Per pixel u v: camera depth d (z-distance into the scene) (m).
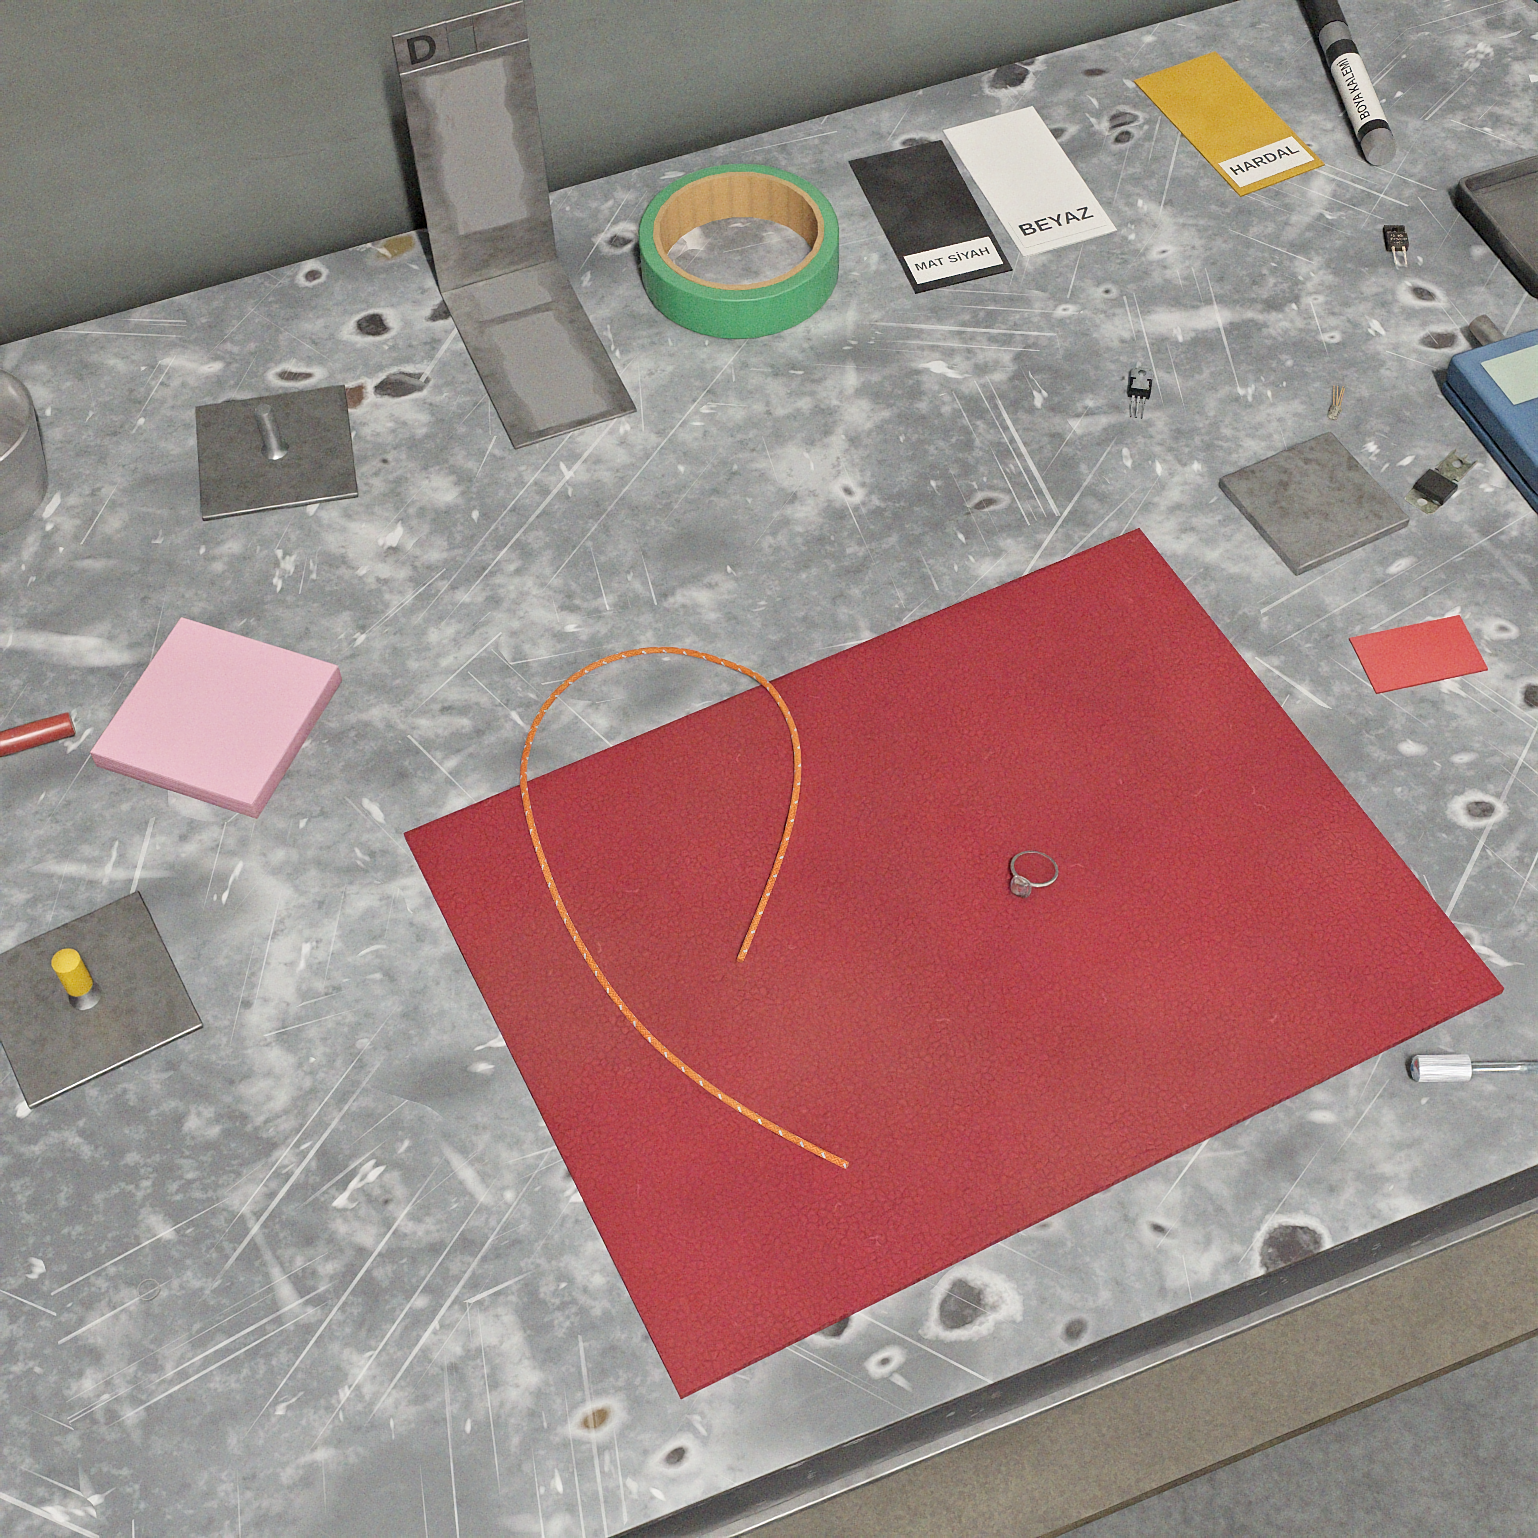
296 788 0.930
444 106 1.008
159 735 0.934
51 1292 0.808
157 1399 0.785
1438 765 0.925
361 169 1.093
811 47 1.138
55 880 0.907
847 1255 0.805
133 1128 0.844
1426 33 1.190
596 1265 0.809
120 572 0.998
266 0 1.003
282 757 0.927
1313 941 0.874
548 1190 0.826
